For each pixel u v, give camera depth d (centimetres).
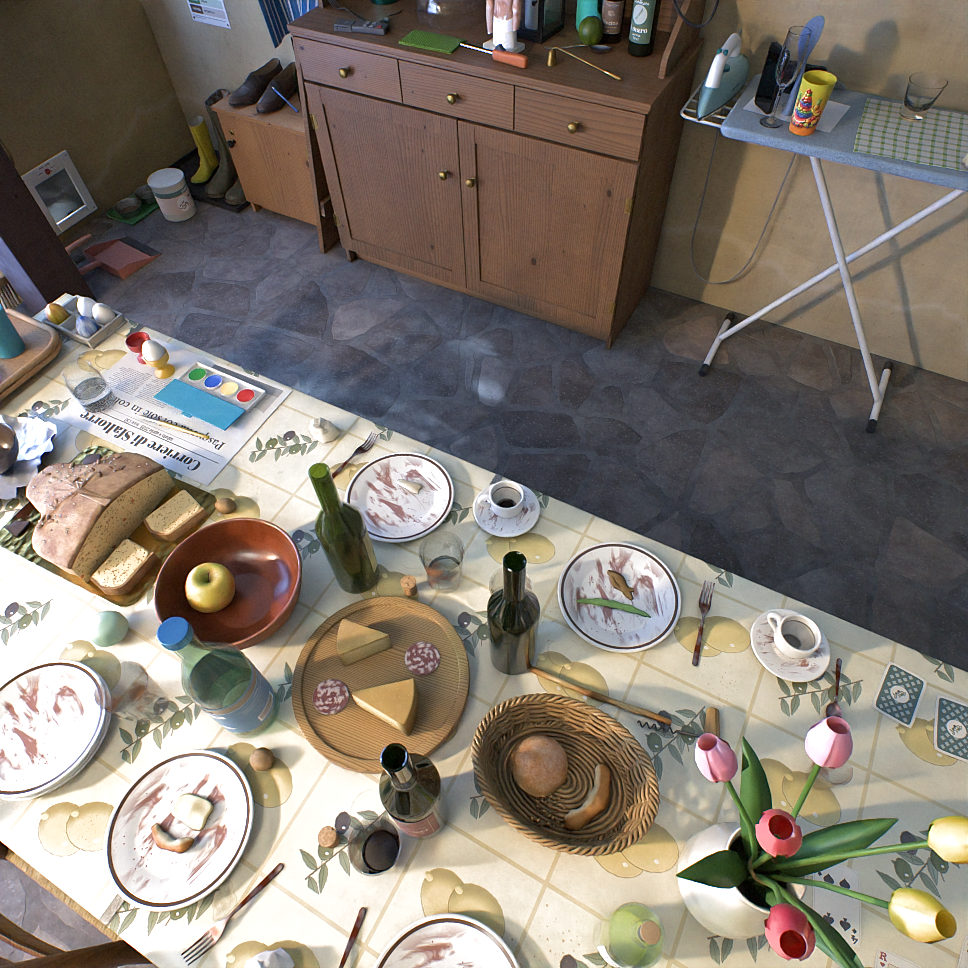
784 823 56.2
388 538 116.5
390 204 249.7
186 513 119.7
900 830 90.0
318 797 94.3
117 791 95.5
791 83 184.8
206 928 85.7
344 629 101.5
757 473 217.7
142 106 311.0
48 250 251.3
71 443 133.1
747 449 223.4
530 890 87.1
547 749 91.8
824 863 67.7
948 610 188.7
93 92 289.2
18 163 273.7
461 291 272.9
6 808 94.6
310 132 245.1
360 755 95.5
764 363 246.1
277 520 121.3
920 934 49.8
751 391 238.3
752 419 230.9
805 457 220.9
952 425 227.0
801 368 244.2
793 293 223.4
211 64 299.5
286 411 136.5
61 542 111.2
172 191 296.8
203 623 108.3
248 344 259.4
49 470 120.2
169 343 149.2
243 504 123.5
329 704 99.5
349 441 131.5
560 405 237.0
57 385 142.5
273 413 136.3
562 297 242.3
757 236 236.0
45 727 98.9
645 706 100.4
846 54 185.9
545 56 194.8
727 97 185.7
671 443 225.7
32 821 93.5
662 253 259.2
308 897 87.4
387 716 93.6
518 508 115.5
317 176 260.9
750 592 110.6
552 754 91.5
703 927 84.3
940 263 213.5
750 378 242.2
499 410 236.6
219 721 92.1
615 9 190.6
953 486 212.9
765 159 216.1
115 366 145.2
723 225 239.1
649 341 254.6
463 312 267.0
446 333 260.2
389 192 245.6
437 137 218.2
